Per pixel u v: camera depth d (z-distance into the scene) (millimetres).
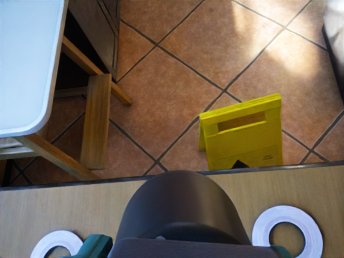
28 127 662
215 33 1596
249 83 1443
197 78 1504
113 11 1567
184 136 1390
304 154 1265
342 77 1274
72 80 1453
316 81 1388
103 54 1353
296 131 1310
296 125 1321
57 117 1554
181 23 1665
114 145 1434
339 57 1283
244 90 1433
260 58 1488
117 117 1493
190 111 1437
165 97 1492
